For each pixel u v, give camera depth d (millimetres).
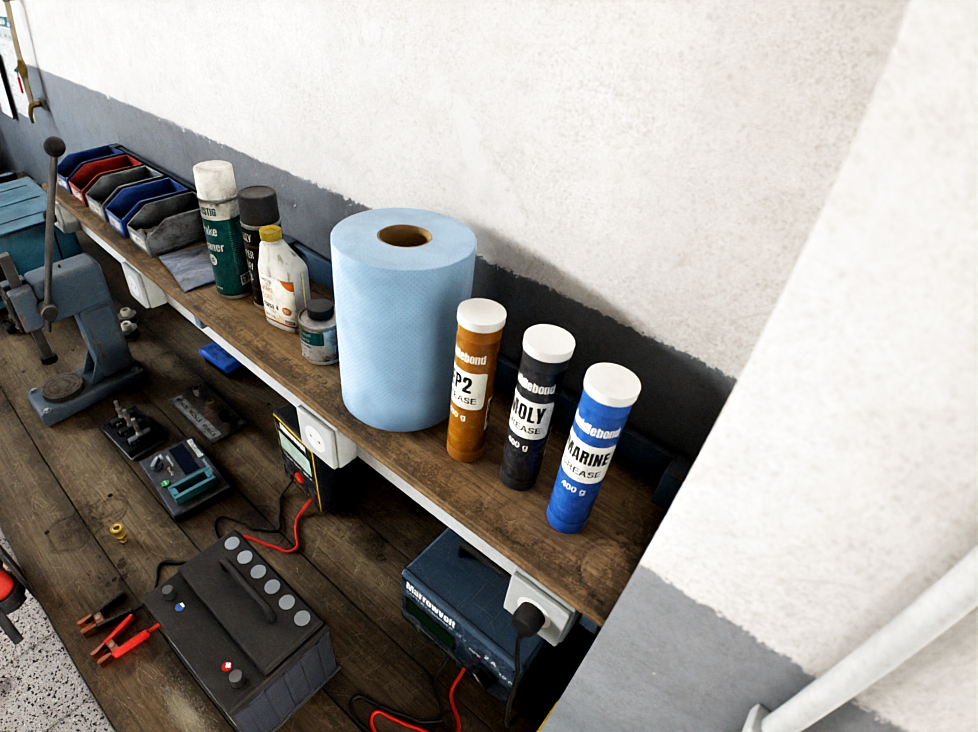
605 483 718
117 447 1187
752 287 540
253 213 838
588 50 534
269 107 919
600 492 704
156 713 779
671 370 649
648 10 480
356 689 853
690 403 652
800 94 434
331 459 813
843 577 292
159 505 1082
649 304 628
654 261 599
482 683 808
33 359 1386
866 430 249
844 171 209
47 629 1620
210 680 684
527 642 783
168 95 1137
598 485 596
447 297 638
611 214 606
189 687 818
